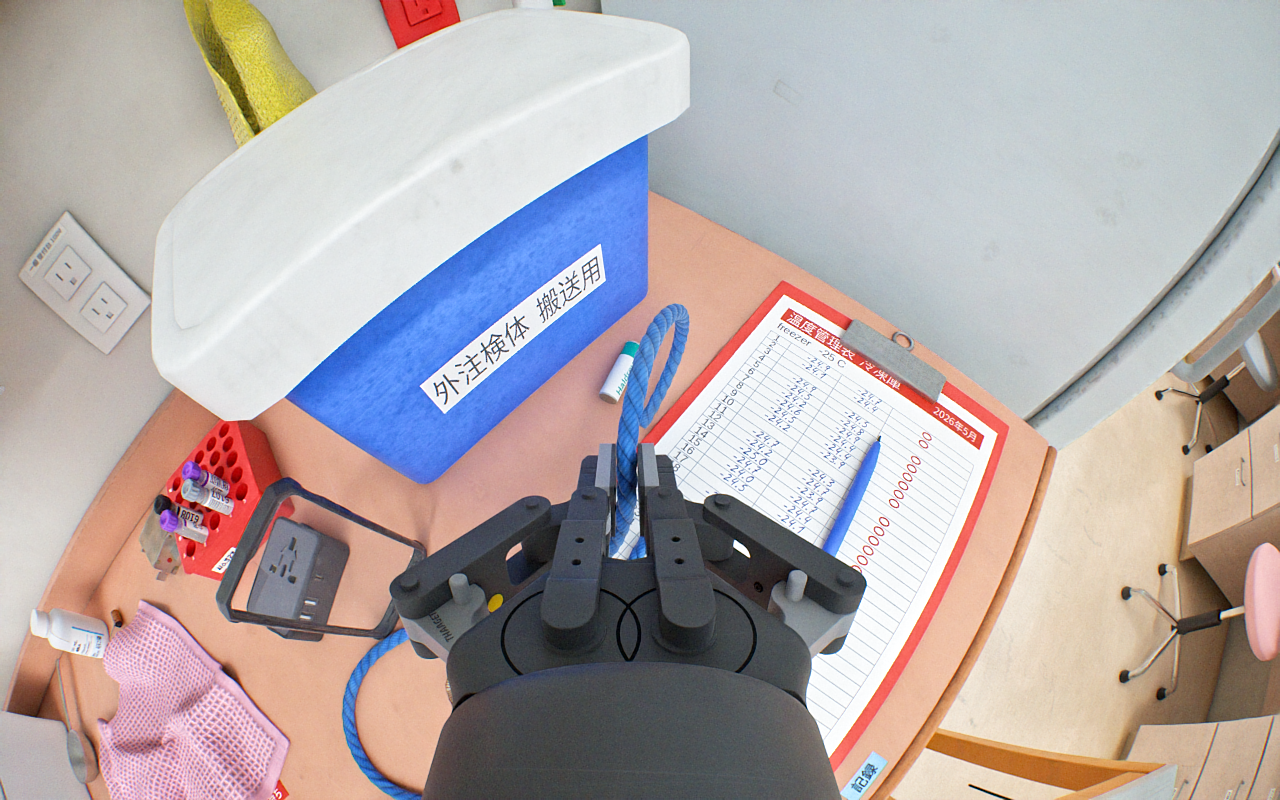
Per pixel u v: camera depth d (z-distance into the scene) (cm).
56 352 18.5
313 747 21.6
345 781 20.6
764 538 12.5
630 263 31.6
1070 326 25.0
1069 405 29.0
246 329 11.9
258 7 18.9
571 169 18.7
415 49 23.2
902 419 29.8
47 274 14.9
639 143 23.8
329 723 22.6
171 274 13.9
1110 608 83.1
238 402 13.3
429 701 23.6
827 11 22.7
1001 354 32.2
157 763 17.0
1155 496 95.1
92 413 23.7
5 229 10.2
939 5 17.2
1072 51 12.9
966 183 25.2
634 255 31.3
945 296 33.3
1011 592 93.2
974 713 80.1
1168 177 12.4
